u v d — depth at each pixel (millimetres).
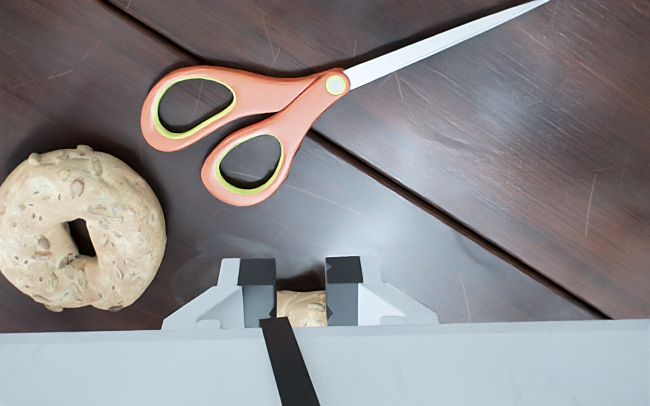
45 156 377
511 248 393
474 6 344
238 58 365
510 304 407
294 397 132
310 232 401
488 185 380
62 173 369
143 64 371
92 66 374
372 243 400
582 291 400
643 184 372
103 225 378
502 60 353
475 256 397
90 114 384
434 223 392
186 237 409
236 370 152
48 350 158
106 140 390
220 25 359
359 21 352
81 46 370
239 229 404
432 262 401
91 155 379
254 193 386
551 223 385
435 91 362
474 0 343
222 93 373
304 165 385
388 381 148
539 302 405
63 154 376
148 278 397
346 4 349
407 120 370
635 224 381
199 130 375
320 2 350
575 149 368
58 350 158
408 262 403
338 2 349
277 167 381
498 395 144
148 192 383
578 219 383
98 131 388
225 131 381
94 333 165
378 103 368
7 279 432
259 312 201
